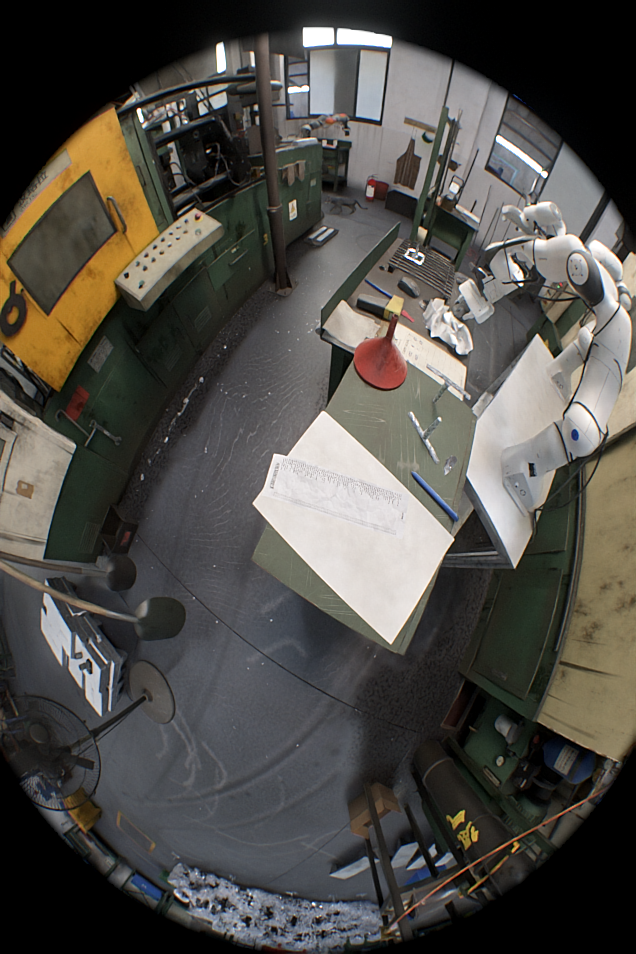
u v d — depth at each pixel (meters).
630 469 0.306
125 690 1.045
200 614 1.211
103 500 1.120
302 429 1.446
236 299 1.568
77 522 0.927
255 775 0.973
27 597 1.069
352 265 1.838
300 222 1.701
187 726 1.034
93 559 1.130
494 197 1.323
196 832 0.722
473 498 0.614
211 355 1.581
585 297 0.144
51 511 0.689
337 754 1.028
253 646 1.187
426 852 0.405
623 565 0.281
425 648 1.175
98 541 1.154
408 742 1.032
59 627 0.751
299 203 1.491
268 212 1.067
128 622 1.168
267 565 0.415
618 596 0.268
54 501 0.703
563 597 0.595
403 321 0.666
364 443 0.464
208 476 1.382
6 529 0.360
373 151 1.733
